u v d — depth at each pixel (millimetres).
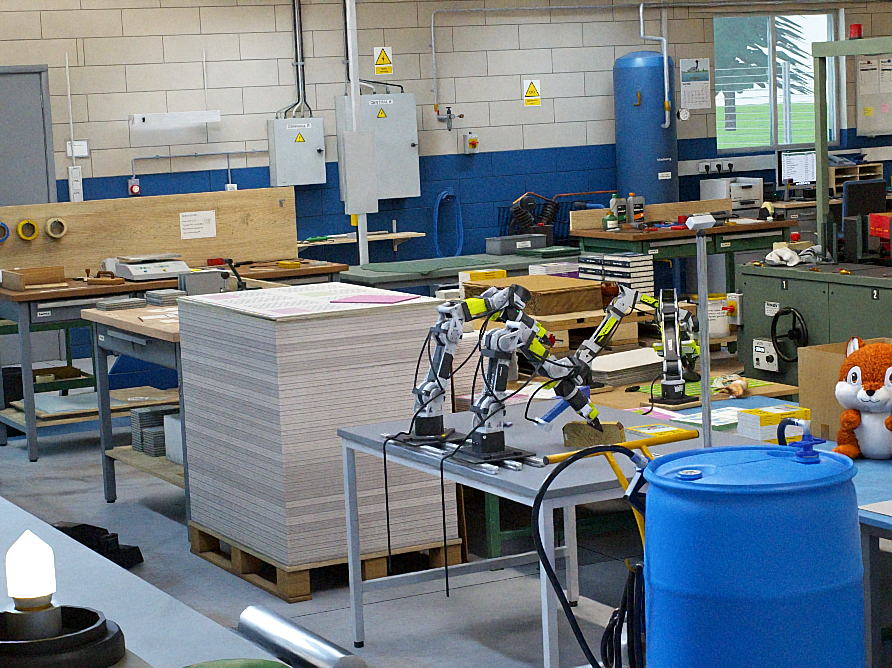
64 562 1407
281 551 7294
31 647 769
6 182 14110
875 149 17677
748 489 4540
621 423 6415
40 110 14180
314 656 1166
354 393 7310
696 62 16770
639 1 16459
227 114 14847
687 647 4646
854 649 4679
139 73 14499
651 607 4759
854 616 4674
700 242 5627
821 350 7147
